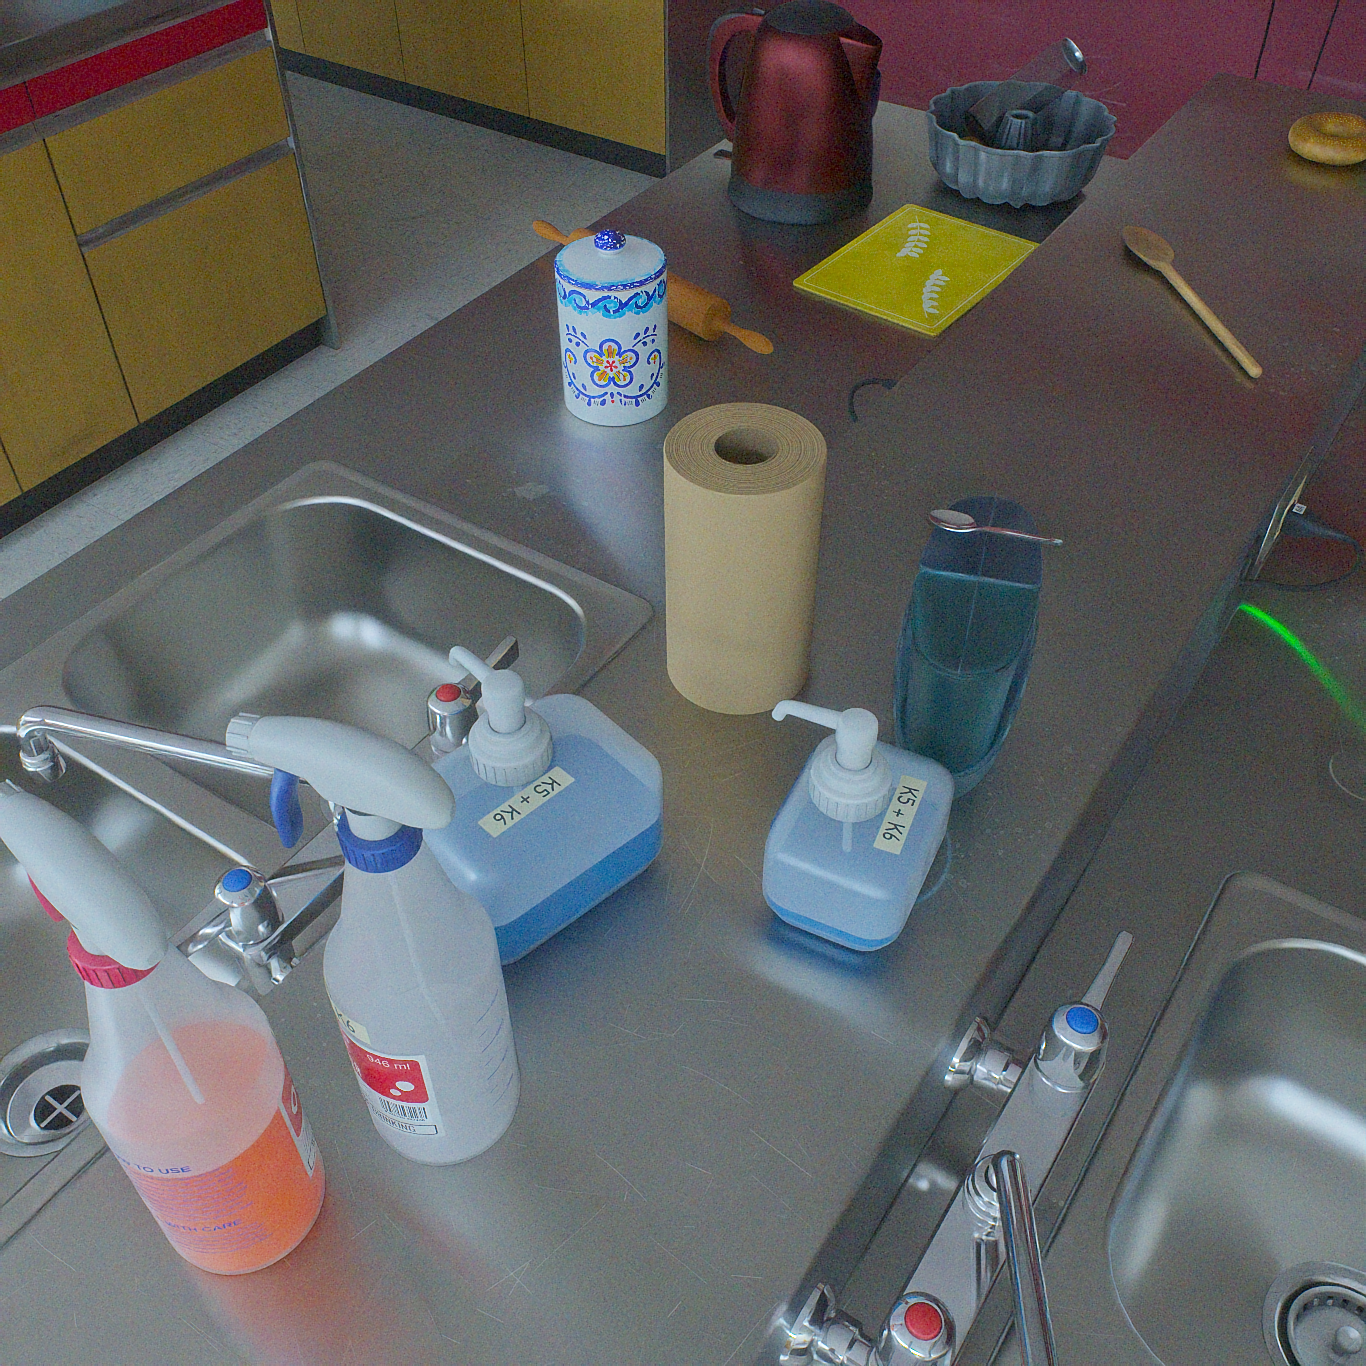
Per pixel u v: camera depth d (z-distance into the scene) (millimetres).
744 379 1589
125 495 2961
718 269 1781
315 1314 689
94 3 2531
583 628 1281
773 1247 712
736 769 953
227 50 2803
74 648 1261
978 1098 932
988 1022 871
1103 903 1049
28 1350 677
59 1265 707
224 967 1209
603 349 1452
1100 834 1068
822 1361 735
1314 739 1172
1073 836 923
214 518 1403
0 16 2484
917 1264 730
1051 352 1349
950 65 3956
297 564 1462
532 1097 774
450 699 973
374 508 1416
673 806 929
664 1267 705
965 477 1200
